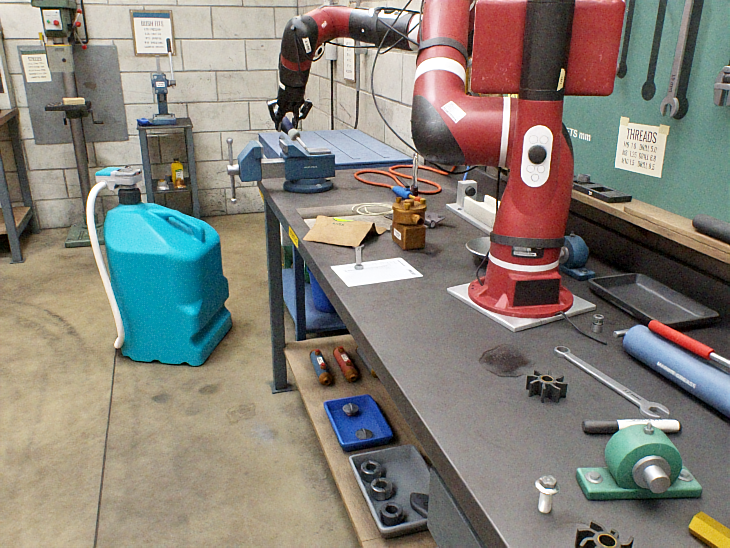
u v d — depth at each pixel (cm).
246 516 196.5
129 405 252.7
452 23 132.6
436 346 111.3
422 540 161.6
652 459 73.0
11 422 241.5
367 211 188.1
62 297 350.6
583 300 127.6
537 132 112.8
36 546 184.7
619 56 144.0
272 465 219.1
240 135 482.5
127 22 432.7
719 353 109.7
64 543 185.8
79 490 206.8
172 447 228.0
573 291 134.6
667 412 91.6
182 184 442.1
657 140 135.5
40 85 430.2
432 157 124.9
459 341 113.2
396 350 109.9
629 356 108.5
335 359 247.9
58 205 461.5
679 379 96.9
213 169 485.5
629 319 122.0
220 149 481.7
